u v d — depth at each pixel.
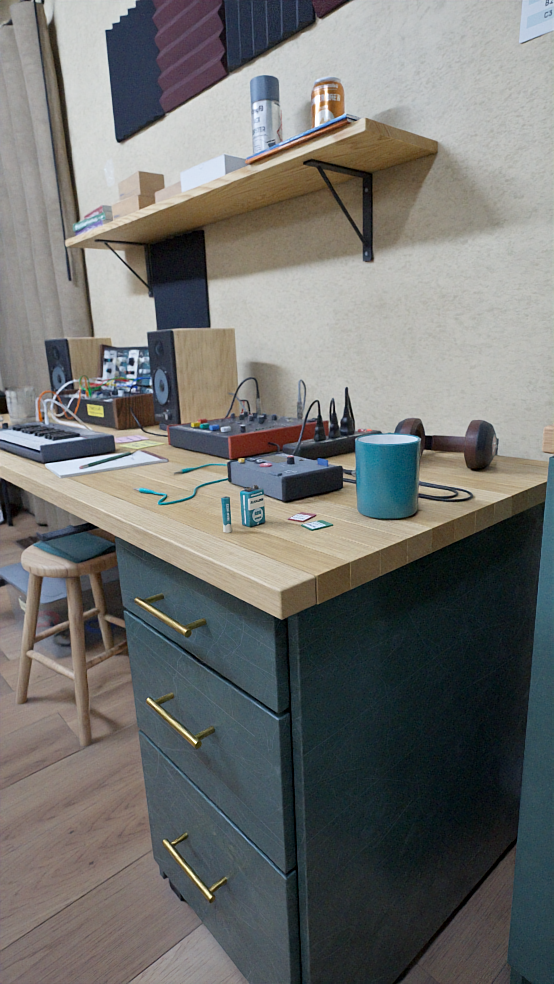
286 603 0.527
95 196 2.101
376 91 1.141
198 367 1.421
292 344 1.468
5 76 2.215
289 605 0.530
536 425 1.031
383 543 0.624
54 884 1.055
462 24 0.989
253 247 1.507
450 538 0.699
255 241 1.497
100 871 1.077
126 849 1.122
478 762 0.910
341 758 0.660
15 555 2.763
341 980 0.744
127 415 1.556
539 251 0.968
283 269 1.439
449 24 1.006
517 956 0.791
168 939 0.949
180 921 0.978
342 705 0.644
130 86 1.756
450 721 0.823
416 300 1.167
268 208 1.436
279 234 1.425
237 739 0.679
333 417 1.102
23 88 2.212
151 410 1.601
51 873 1.077
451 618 0.774
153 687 0.841
